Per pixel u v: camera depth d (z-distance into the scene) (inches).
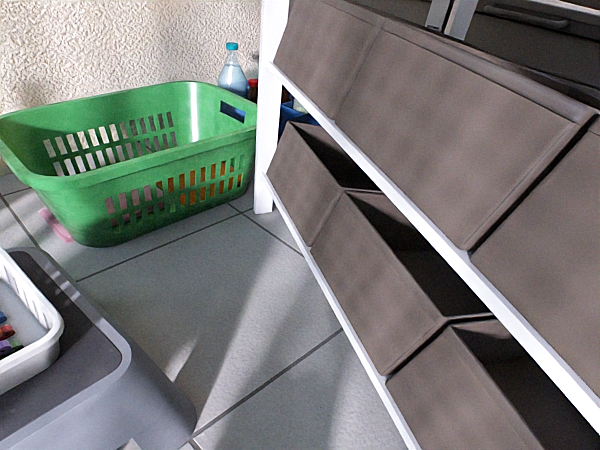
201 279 30.83
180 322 27.48
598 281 8.91
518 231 10.79
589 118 9.55
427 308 17.20
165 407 18.55
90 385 15.18
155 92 39.08
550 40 30.81
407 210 14.47
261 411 22.99
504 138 11.31
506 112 11.28
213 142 30.71
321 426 22.57
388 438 22.31
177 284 30.21
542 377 23.00
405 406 17.97
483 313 17.55
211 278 31.00
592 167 9.18
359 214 21.93
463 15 28.80
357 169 36.96
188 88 40.77
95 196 27.62
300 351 26.49
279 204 30.74
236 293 30.02
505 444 13.51
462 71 12.73
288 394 23.98
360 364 26.06
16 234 32.95
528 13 30.41
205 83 40.50
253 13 47.17
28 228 33.67
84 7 35.02
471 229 12.18
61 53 36.21
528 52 32.39
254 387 24.16
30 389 14.78
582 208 9.33
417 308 17.77
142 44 40.80
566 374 9.25
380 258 20.21
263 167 33.96
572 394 9.08
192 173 42.13
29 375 14.85
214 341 26.52
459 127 12.74
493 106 11.67
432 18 35.76
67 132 35.39
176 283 30.28
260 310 28.94
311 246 27.08
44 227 33.95
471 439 14.73
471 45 29.16
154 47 41.86
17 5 31.54
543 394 21.83
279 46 25.89
